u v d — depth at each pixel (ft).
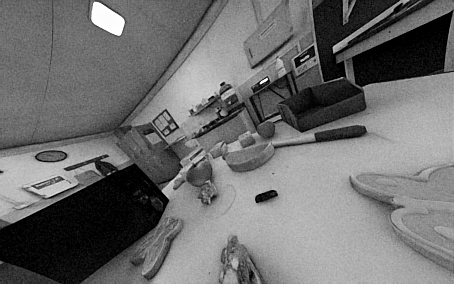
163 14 4.686
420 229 0.273
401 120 0.567
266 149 0.756
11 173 7.943
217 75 6.509
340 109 0.771
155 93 8.365
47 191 8.112
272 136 1.121
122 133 9.885
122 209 0.741
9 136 7.267
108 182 0.701
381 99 0.779
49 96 5.721
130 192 0.854
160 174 10.688
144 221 0.784
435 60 4.576
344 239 0.314
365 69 4.897
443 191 0.309
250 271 0.302
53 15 3.727
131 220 0.765
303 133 0.862
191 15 5.273
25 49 4.151
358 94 0.722
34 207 7.981
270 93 6.086
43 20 3.755
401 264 0.268
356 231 0.317
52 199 8.372
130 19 4.346
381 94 0.832
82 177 9.228
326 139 0.648
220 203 0.650
